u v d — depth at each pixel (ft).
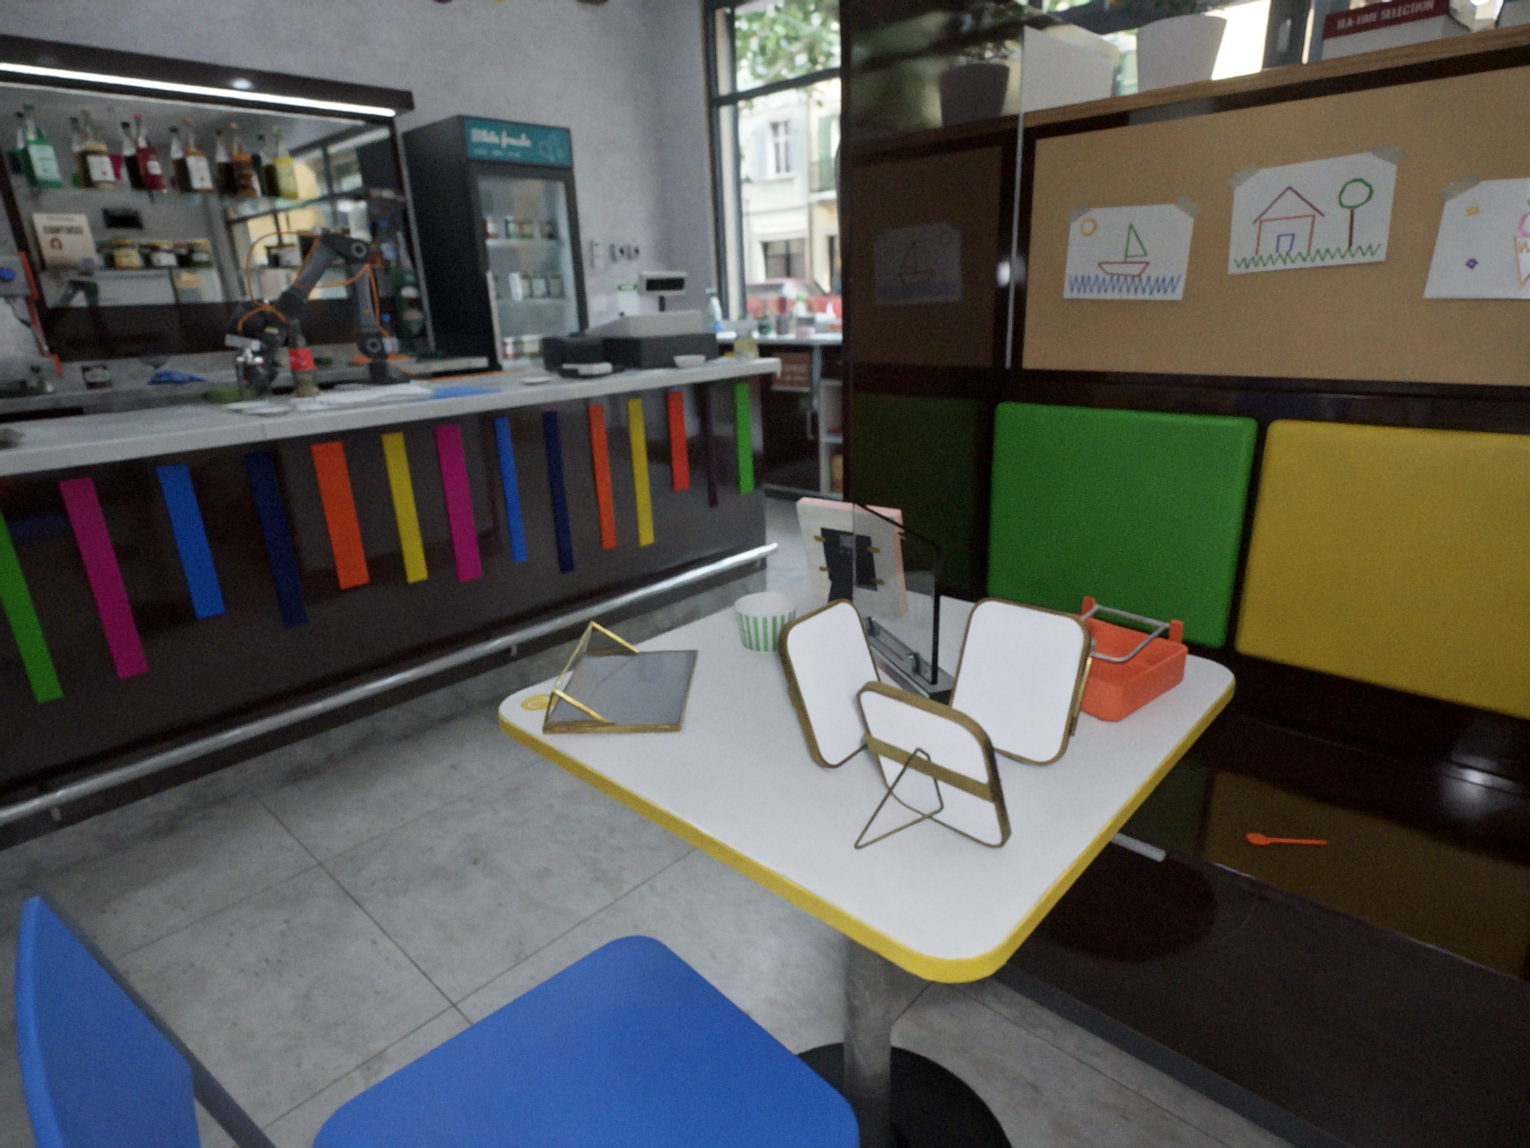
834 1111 2.552
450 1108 2.607
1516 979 3.016
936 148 4.518
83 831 6.293
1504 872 3.543
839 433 14.845
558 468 8.632
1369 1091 3.522
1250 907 3.663
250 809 6.865
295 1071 4.495
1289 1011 3.665
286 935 5.472
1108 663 3.150
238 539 6.645
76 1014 1.769
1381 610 4.256
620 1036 2.838
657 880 5.855
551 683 3.196
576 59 15.761
